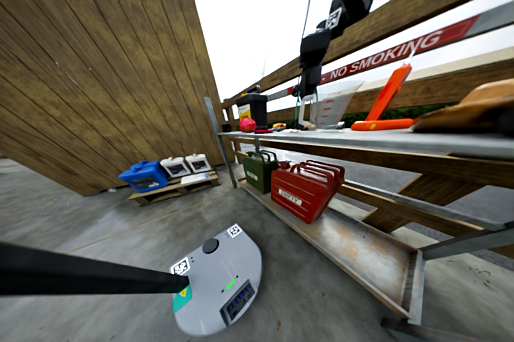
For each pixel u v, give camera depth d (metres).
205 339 0.342
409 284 0.358
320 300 0.404
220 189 1.184
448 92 0.298
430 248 0.418
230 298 0.340
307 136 0.251
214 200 1.007
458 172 0.341
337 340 0.328
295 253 0.556
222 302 0.329
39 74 0.753
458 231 0.394
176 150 1.445
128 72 0.939
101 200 1.111
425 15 0.277
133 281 0.222
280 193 0.678
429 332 0.252
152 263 0.550
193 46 1.065
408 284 0.360
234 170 1.690
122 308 0.413
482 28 0.210
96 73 0.863
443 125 0.171
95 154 1.079
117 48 0.857
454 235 0.406
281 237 0.639
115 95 0.965
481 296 0.392
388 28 0.322
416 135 0.176
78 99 0.880
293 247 0.584
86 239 0.699
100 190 1.243
